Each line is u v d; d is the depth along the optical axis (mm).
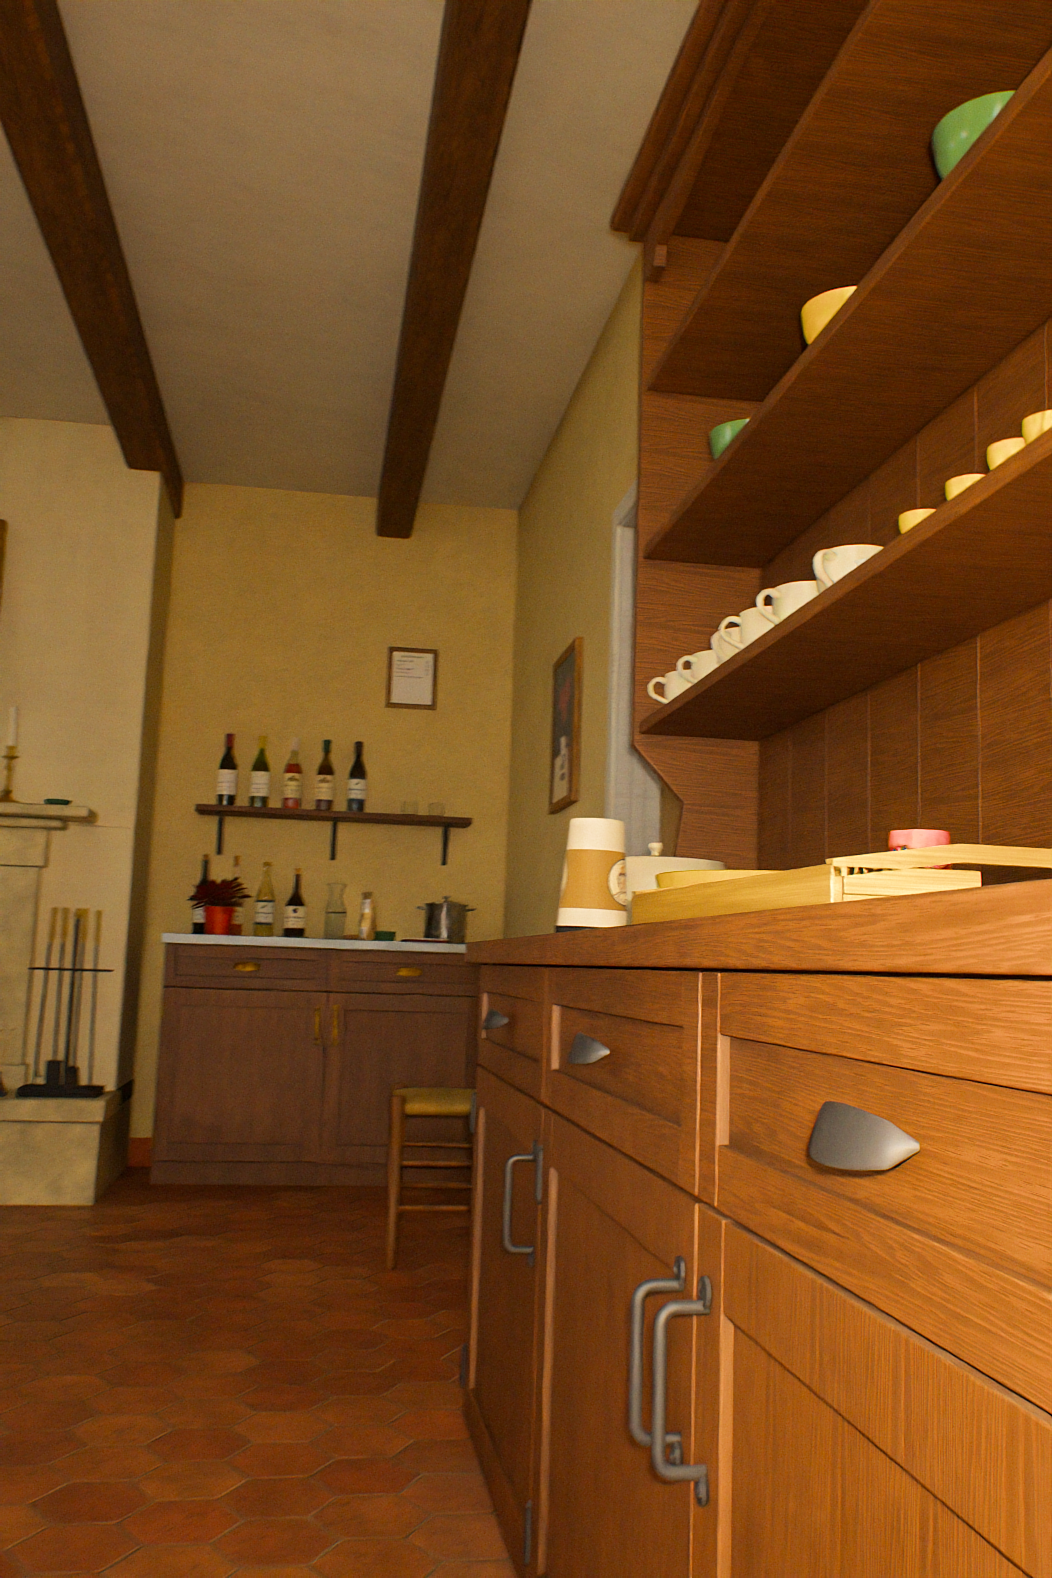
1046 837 1438
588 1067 1422
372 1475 2168
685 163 2232
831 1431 739
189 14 2827
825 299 1615
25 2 2575
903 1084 674
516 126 3166
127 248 3775
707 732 2331
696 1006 1009
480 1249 2165
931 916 580
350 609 5656
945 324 1511
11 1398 2478
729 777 2386
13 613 4897
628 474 3674
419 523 5751
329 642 5624
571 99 3060
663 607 2406
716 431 2023
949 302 1462
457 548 5764
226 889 5054
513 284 3899
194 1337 2916
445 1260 3761
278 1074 4913
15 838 4723
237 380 4613
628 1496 1162
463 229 3305
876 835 1875
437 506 5773
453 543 5764
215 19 2840
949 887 860
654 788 3641
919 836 1462
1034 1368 527
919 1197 650
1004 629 1552
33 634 4899
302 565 5648
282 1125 4893
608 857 1642
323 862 5505
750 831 2379
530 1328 1628
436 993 5032
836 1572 722
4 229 3698
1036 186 1244
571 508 4528
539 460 5245
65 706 4885
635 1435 983
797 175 1778
